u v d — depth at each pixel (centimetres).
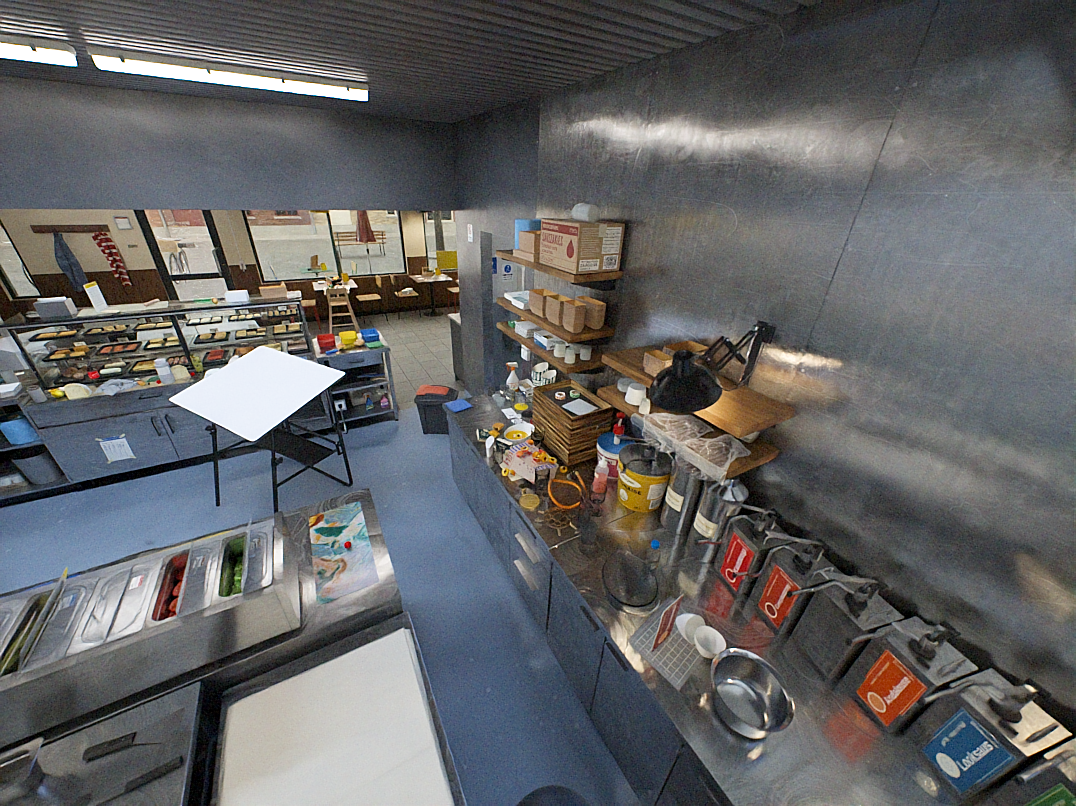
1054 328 95.2
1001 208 98.4
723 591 170.2
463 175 377.6
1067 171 89.1
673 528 197.4
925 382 117.7
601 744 195.1
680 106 167.9
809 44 125.1
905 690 120.1
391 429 439.9
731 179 155.5
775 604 153.9
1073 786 94.9
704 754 120.7
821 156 128.4
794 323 146.3
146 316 329.6
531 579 226.6
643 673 140.5
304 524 196.9
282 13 142.9
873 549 139.1
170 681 134.0
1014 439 104.6
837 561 150.6
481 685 216.7
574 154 233.0
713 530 174.2
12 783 103.2
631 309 218.6
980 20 95.2
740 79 145.0
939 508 121.0
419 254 813.2
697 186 168.7
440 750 128.5
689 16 133.0
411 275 818.0
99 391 321.3
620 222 212.2
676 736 132.9
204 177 309.3
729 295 166.4
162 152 292.9
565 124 234.4
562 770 186.0
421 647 233.5
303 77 222.8
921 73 105.4
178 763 114.4
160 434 345.7
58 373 347.2
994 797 109.3
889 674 124.0
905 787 115.3
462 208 396.5
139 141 285.1
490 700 210.5
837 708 132.6
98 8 143.8
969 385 109.8
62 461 322.1
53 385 328.6
